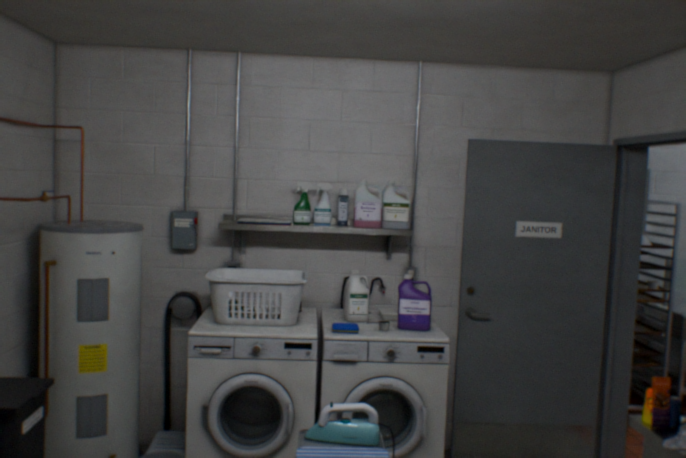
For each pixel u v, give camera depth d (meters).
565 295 4.074
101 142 4.034
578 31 3.120
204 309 4.153
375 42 3.571
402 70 4.094
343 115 4.098
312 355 3.393
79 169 4.040
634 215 4.107
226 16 3.116
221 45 3.841
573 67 4.075
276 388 3.358
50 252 3.464
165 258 4.113
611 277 4.132
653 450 2.482
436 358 3.429
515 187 4.001
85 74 3.995
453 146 4.151
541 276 4.056
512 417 4.122
